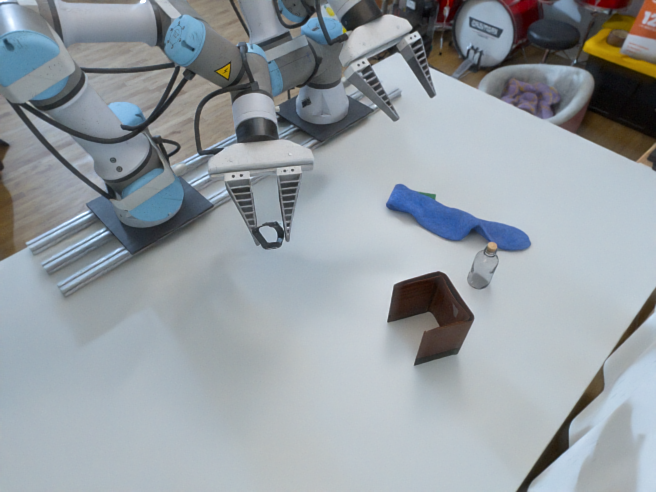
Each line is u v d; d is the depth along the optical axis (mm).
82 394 705
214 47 629
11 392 706
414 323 790
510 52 2761
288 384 718
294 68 955
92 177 2269
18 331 774
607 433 447
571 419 1521
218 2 3588
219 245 899
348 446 659
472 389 715
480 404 700
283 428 675
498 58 2845
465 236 896
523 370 736
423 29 2564
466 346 763
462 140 1121
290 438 665
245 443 660
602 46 2424
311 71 992
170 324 785
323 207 969
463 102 1227
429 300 774
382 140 1118
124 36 661
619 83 2463
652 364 503
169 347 757
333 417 685
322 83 1055
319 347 759
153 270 859
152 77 2871
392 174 1038
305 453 652
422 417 687
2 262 868
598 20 2841
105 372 728
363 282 845
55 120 605
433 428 676
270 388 714
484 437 669
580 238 919
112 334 772
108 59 3010
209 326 783
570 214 962
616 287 842
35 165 2323
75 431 669
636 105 2471
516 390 715
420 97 1241
